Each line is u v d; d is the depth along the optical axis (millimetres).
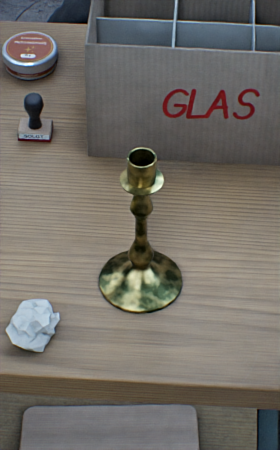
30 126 1524
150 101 1442
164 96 1435
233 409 2067
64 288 1359
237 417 2055
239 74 1404
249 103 1434
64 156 1512
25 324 1278
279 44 1494
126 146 1496
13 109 1575
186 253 1398
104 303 1344
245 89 1419
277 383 1267
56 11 2093
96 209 1447
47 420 2029
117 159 1509
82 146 1525
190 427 2021
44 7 3223
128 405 2054
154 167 1231
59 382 1279
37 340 1287
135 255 1321
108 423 2026
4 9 3217
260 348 1300
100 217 1438
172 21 1481
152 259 1373
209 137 1477
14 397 2082
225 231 1423
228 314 1333
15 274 1373
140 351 1296
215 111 1447
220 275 1374
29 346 1282
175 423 2027
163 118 1460
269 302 1346
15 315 1285
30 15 3197
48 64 1607
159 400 1290
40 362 1285
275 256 1395
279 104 1432
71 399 2080
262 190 1472
